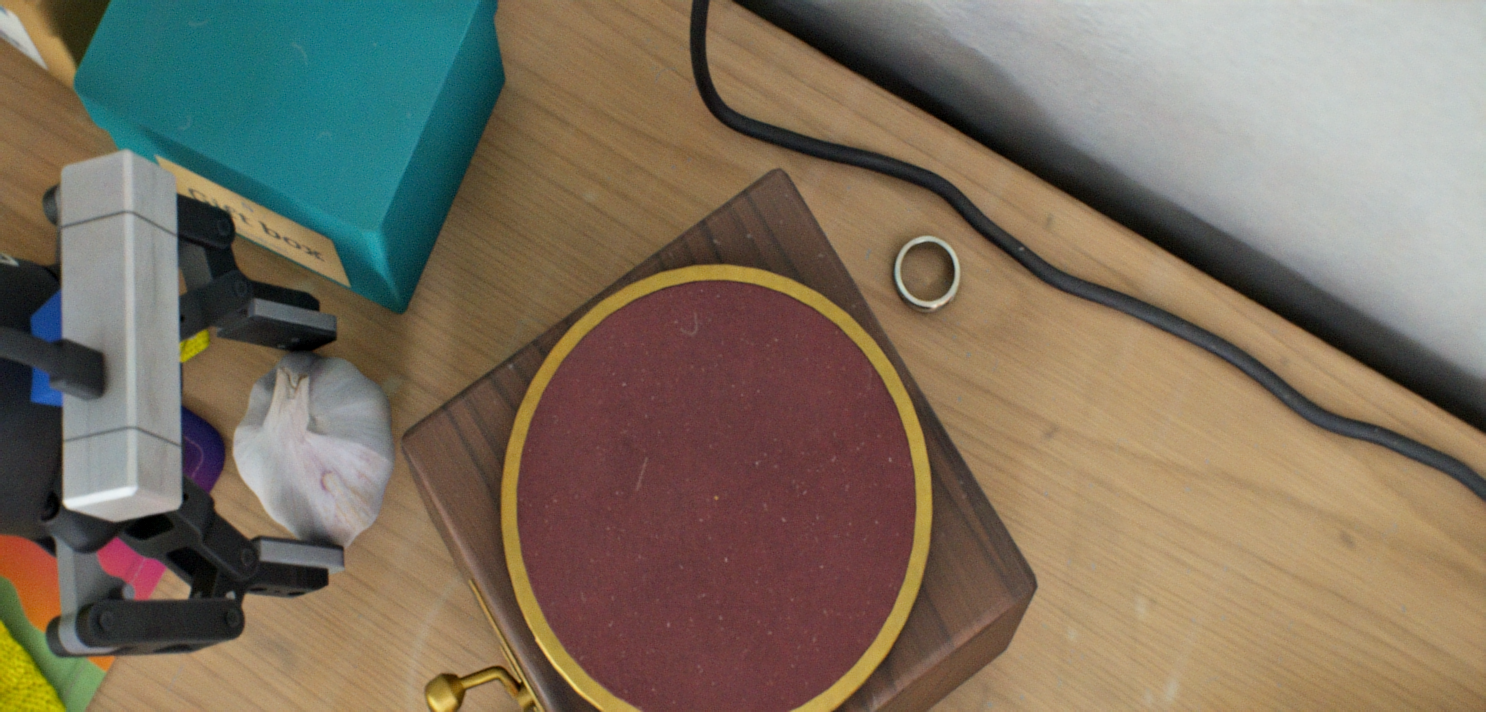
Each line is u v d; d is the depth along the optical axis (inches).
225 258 32.62
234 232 32.57
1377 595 33.96
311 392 32.97
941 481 30.65
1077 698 33.61
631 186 35.51
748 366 30.52
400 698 33.64
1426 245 32.90
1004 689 33.64
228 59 32.41
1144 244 35.28
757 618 29.71
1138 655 33.76
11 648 33.50
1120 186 36.50
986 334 34.93
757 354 30.55
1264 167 33.55
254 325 32.82
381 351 34.89
